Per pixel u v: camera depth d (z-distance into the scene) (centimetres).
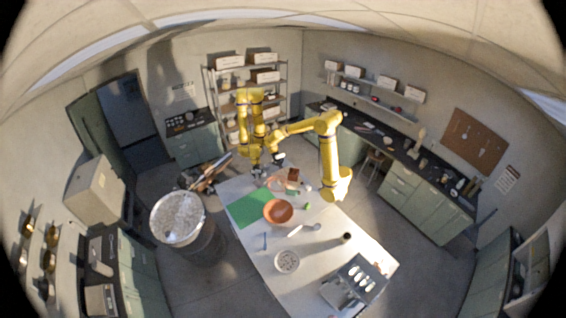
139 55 177.6
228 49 266.6
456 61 116.1
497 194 94.4
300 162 322.3
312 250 112.9
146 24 63.3
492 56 34.0
